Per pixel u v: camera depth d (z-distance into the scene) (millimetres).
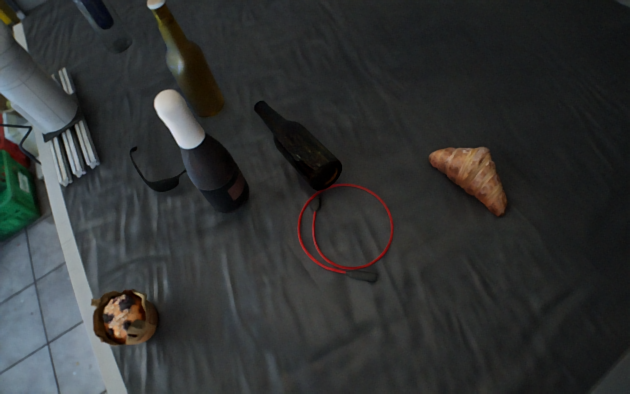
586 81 648
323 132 652
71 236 611
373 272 522
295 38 787
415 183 583
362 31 776
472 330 467
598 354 429
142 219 607
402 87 684
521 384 426
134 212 616
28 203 1614
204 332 505
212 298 529
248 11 861
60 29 952
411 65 710
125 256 577
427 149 611
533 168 571
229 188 522
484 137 611
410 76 696
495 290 488
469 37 735
